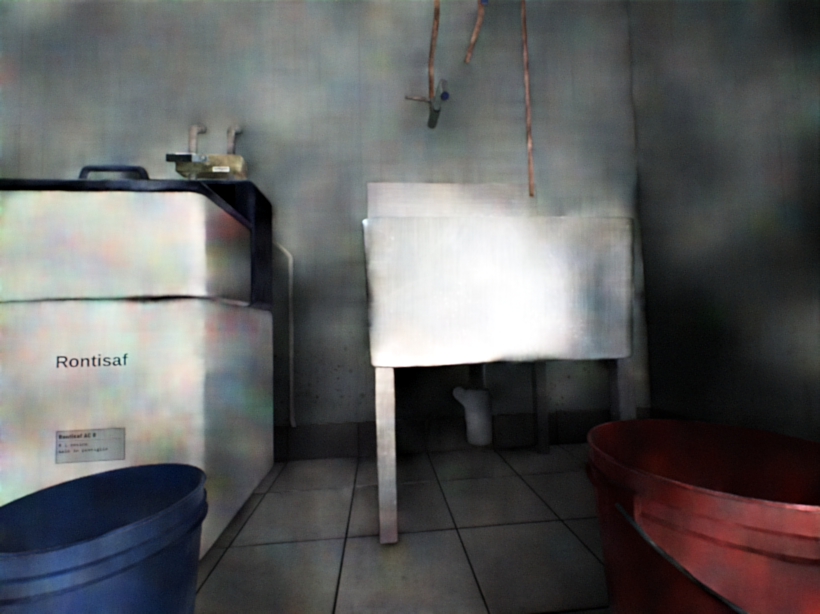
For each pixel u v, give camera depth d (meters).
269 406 0.900
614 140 1.134
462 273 0.610
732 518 0.271
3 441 0.527
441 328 0.605
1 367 0.532
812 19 0.672
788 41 0.711
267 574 0.528
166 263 0.562
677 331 0.993
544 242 0.624
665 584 0.306
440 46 1.096
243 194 0.814
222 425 0.632
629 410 0.646
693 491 0.287
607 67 1.145
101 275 0.552
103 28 1.005
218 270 0.631
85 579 0.304
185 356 0.557
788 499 0.401
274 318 1.007
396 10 1.089
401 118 1.072
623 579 0.348
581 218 0.631
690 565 0.289
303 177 1.036
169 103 1.011
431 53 1.014
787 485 0.403
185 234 0.567
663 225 1.033
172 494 0.475
